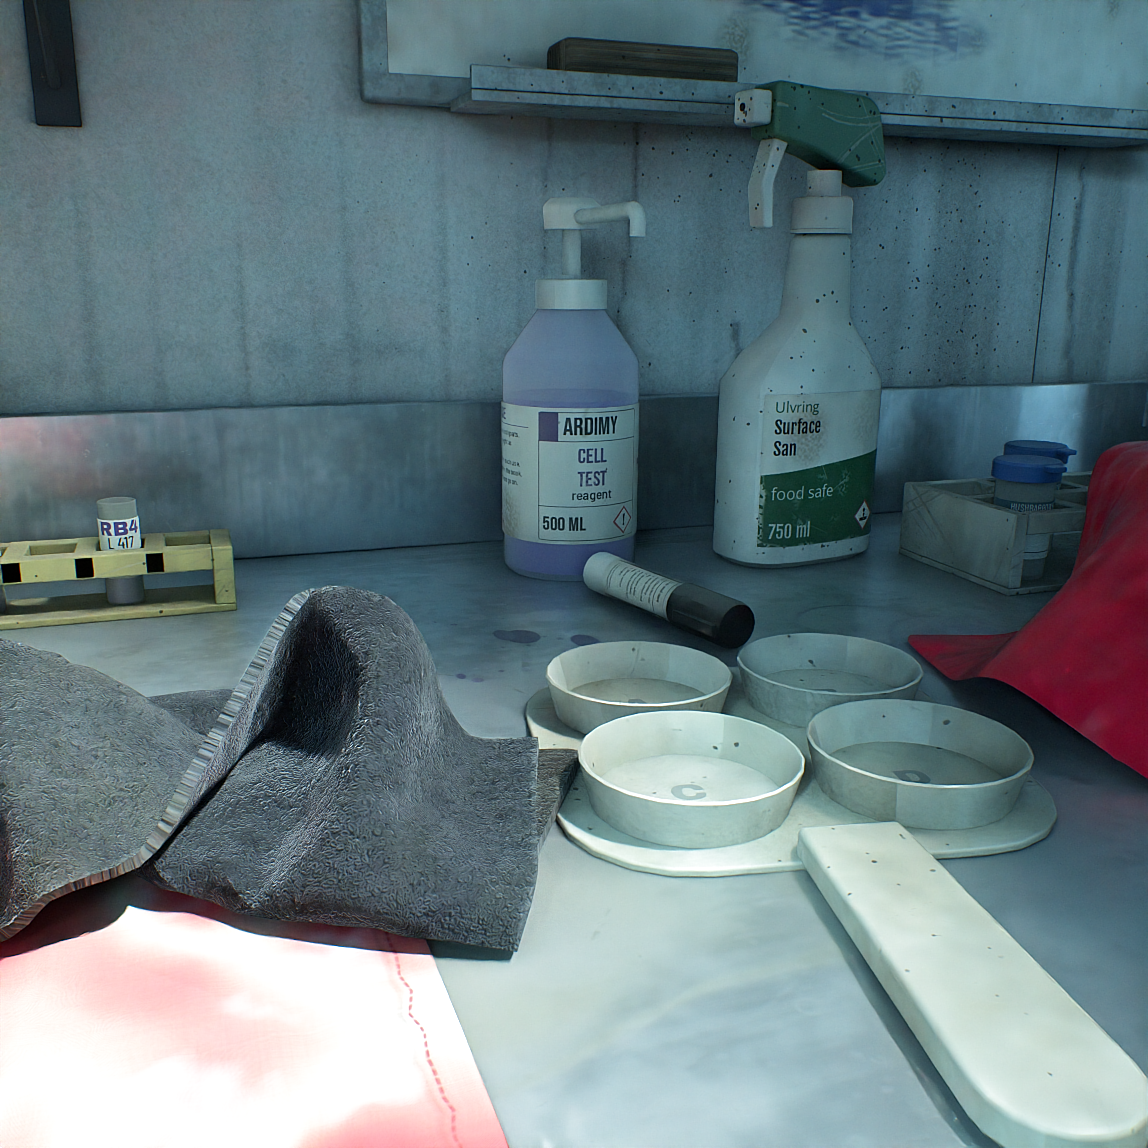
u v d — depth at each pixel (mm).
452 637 528
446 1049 245
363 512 684
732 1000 265
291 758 335
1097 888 315
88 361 626
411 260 670
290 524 672
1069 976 275
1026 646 429
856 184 651
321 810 297
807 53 704
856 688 452
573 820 346
